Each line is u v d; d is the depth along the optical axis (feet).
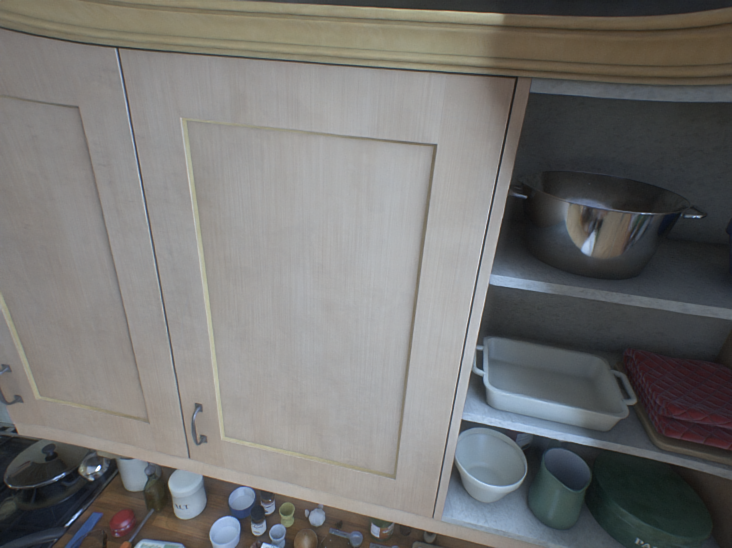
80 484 4.852
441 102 1.985
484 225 2.180
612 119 2.783
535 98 2.826
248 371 2.995
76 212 2.732
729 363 3.167
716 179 2.806
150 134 2.369
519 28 1.695
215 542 4.511
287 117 2.167
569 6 2.630
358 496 3.258
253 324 2.810
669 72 1.721
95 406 3.518
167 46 2.129
